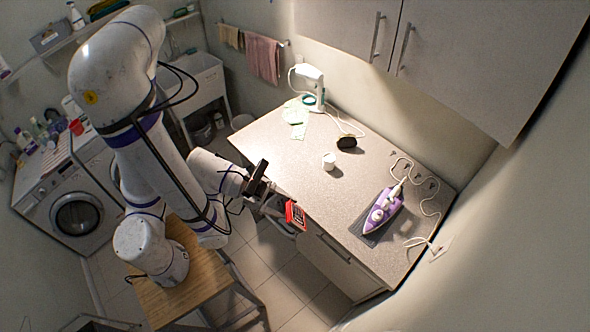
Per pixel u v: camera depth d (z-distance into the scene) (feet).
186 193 1.549
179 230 3.035
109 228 5.536
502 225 1.057
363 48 2.258
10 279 1.955
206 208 1.962
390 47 2.015
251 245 5.938
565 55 0.807
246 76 6.617
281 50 4.811
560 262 0.402
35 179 3.250
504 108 1.441
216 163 2.308
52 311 2.569
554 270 0.410
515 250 0.742
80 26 3.482
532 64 1.059
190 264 2.744
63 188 3.858
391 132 3.922
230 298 5.059
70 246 4.586
